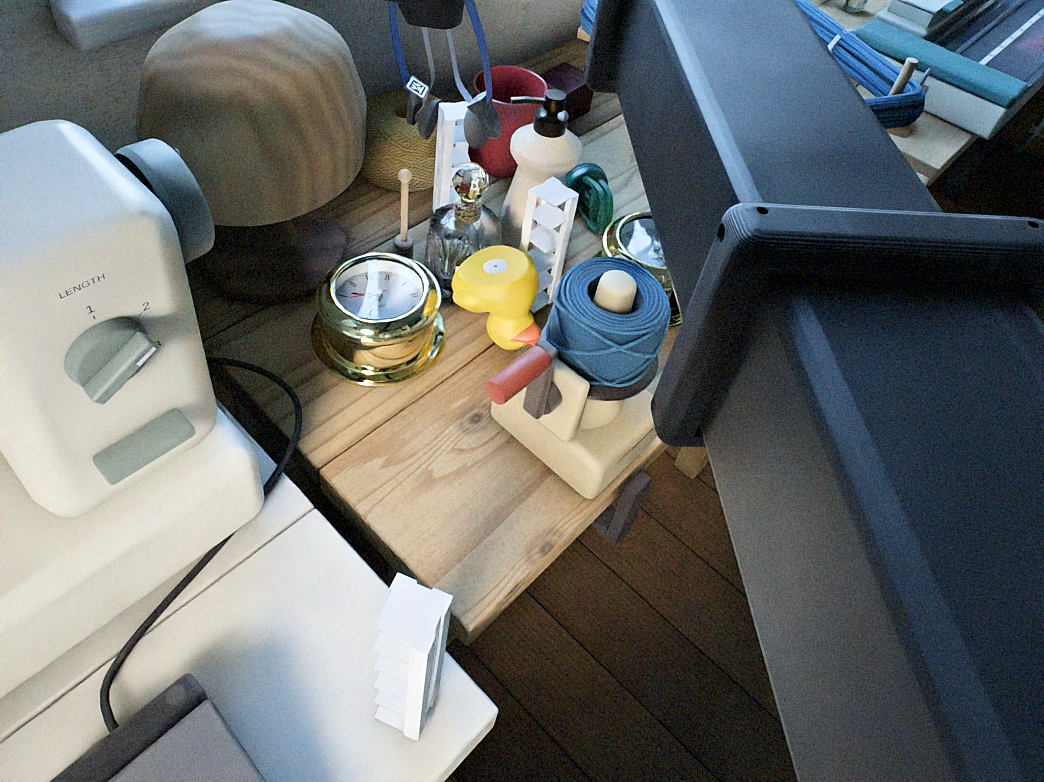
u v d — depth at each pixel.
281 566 0.529
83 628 0.461
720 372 0.147
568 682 1.193
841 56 0.939
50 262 0.351
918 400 0.114
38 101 0.662
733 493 0.141
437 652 0.420
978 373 0.119
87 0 0.627
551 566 1.322
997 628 0.090
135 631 0.484
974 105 1.065
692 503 1.439
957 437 0.110
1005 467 0.107
